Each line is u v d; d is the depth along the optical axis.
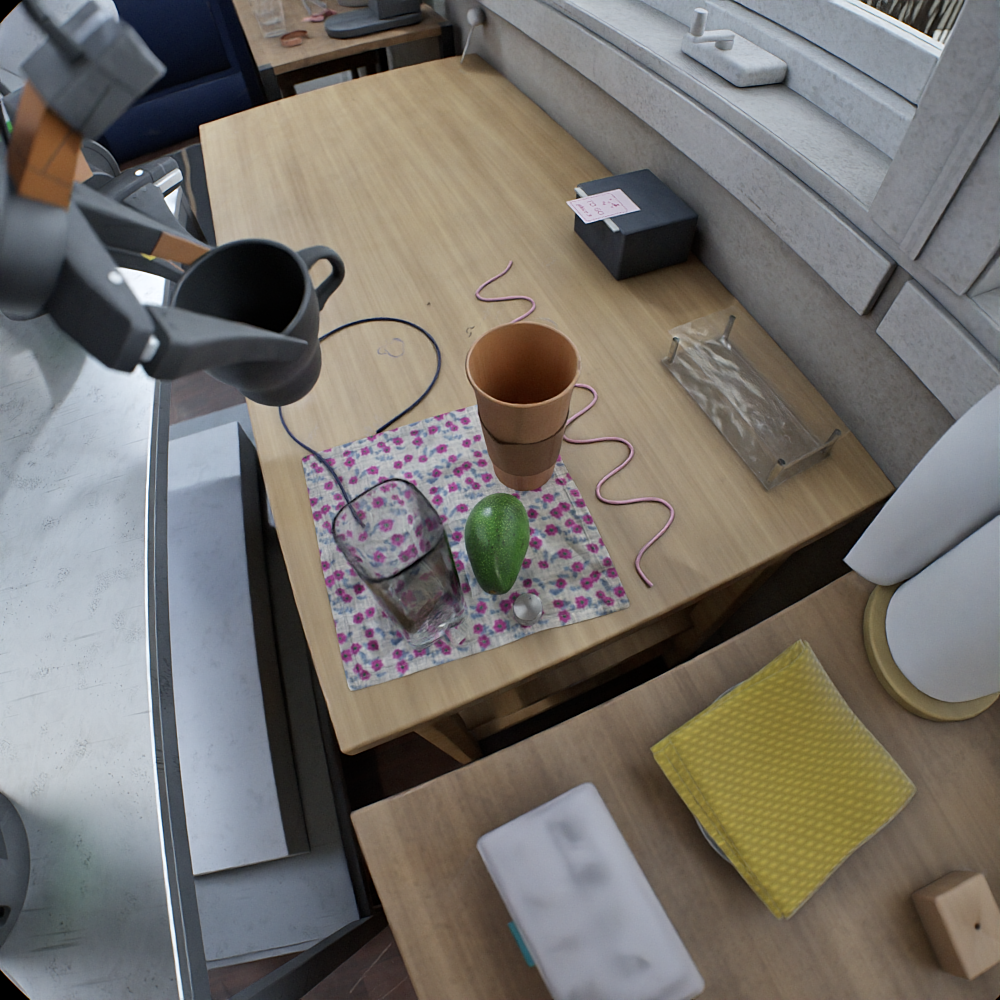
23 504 0.555
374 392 0.634
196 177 2.249
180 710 0.883
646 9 0.714
